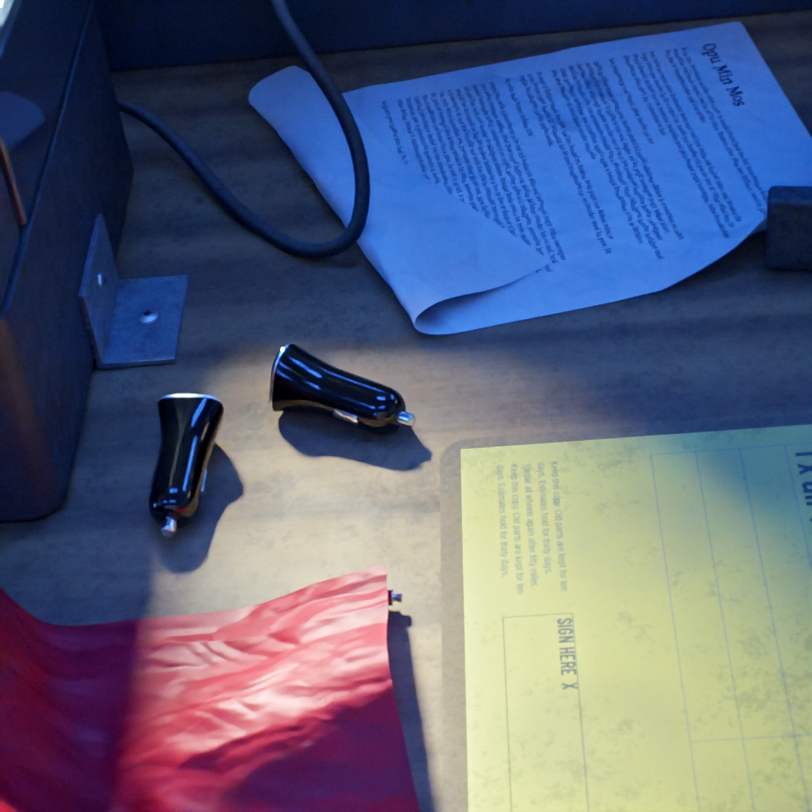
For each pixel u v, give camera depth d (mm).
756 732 609
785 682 624
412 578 684
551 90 926
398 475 727
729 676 628
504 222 846
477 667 643
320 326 803
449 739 622
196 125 939
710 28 956
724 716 616
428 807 605
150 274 846
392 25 967
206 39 973
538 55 955
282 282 830
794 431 716
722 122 889
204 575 697
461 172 880
